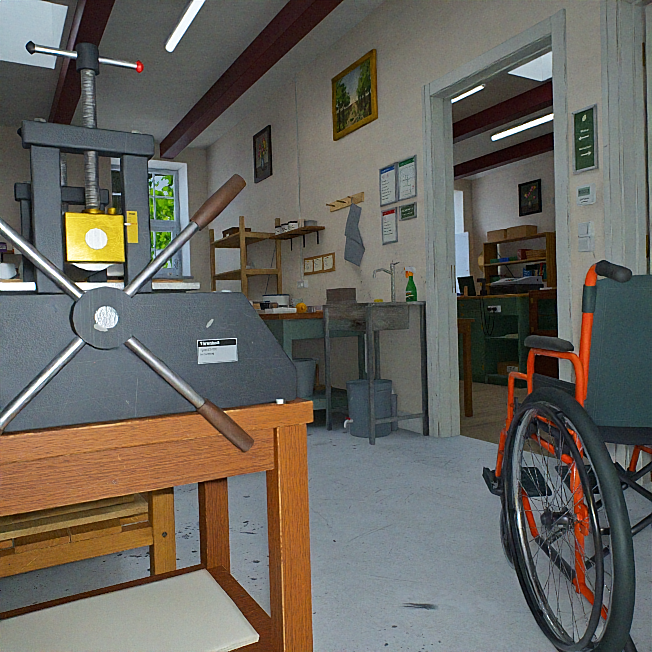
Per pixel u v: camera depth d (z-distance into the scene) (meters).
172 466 0.955
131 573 1.819
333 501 2.451
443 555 1.883
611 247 2.535
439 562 1.832
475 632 1.432
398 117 3.853
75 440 0.860
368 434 3.651
